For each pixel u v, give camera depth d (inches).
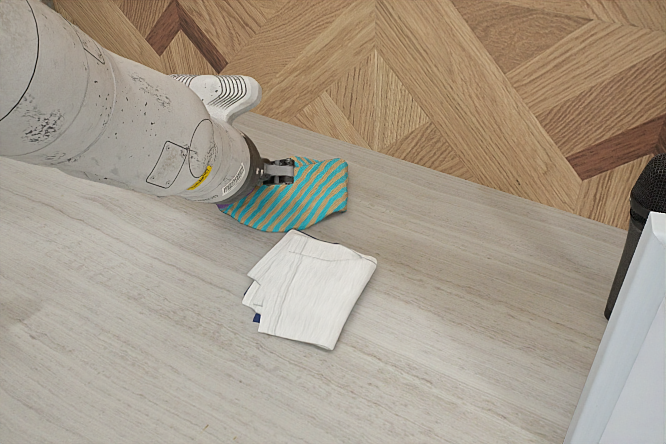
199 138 15.18
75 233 29.22
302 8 30.41
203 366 23.37
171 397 22.42
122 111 12.42
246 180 22.41
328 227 28.88
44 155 11.39
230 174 20.62
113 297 26.13
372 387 22.42
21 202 31.09
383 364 23.13
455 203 29.82
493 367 22.86
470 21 26.21
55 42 10.14
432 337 23.97
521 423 21.17
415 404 21.84
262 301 25.02
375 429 21.19
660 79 23.56
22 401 22.55
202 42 35.48
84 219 29.94
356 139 33.48
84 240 28.83
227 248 28.08
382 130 32.16
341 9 29.25
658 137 24.85
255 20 32.44
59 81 10.23
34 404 22.44
